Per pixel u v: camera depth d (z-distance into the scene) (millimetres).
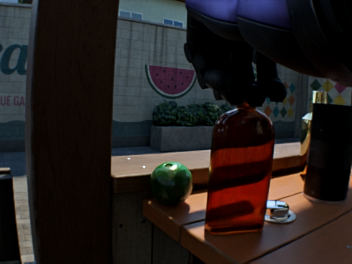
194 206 510
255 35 162
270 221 443
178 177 480
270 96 315
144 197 555
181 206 507
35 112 420
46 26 411
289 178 716
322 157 529
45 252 448
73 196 467
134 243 555
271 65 339
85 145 470
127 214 539
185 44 319
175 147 6051
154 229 578
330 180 520
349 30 103
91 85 463
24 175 3614
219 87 284
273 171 762
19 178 3464
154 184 488
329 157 519
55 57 426
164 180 478
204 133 6420
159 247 590
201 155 722
